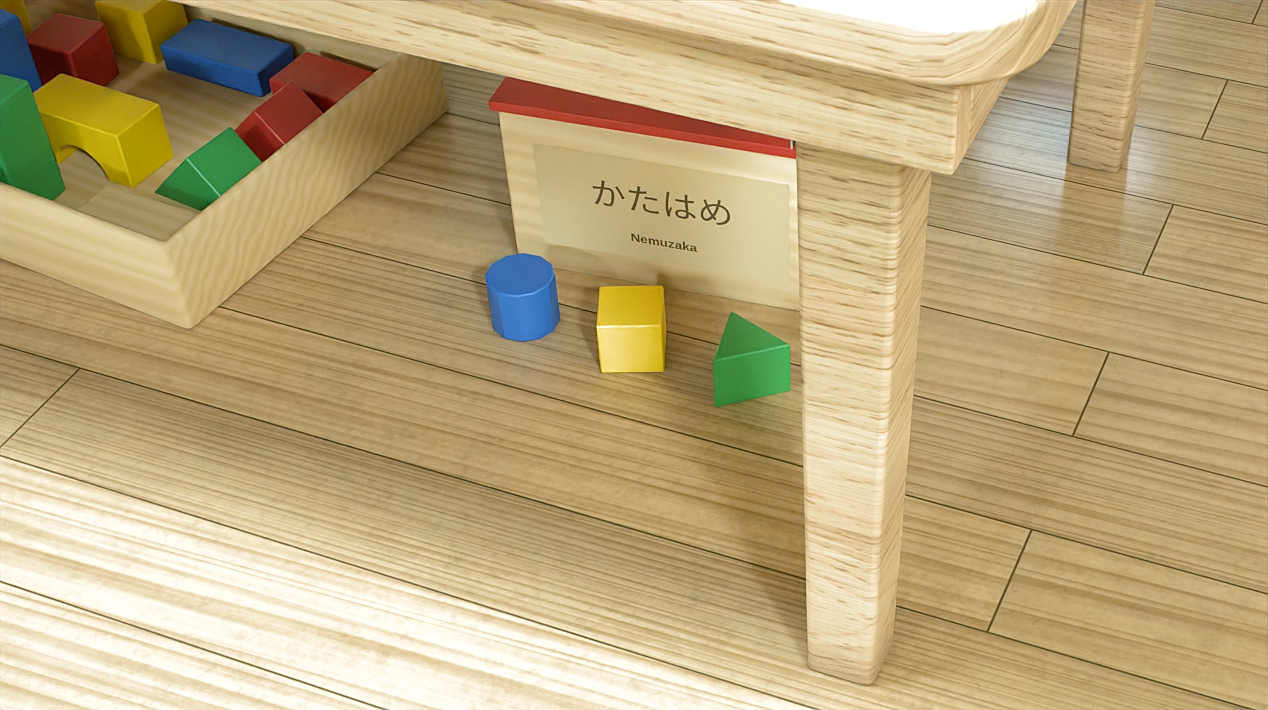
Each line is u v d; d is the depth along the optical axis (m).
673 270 1.090
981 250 1.125
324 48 1.245
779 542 0.956
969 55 0.564
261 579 0.941
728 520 0.968
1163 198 1.160
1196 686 0.888
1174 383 1.039
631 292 1.044
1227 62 1.267
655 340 1.032
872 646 0.867
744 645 0.908
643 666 0.899
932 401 1.030
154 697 0.888
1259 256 1.118
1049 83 1.251
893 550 0.844
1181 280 1.103
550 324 1.069
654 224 1.068
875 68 0.574
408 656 0.905
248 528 0.966
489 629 0.917
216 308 1.092
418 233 1.141
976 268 1.112
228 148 1.135
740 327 1.022
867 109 0.619
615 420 1.022
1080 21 1.305
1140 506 0.972
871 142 0.628
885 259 0.697
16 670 0.901
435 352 1.063
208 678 0.896
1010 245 1.128
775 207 1.035
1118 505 0.973
